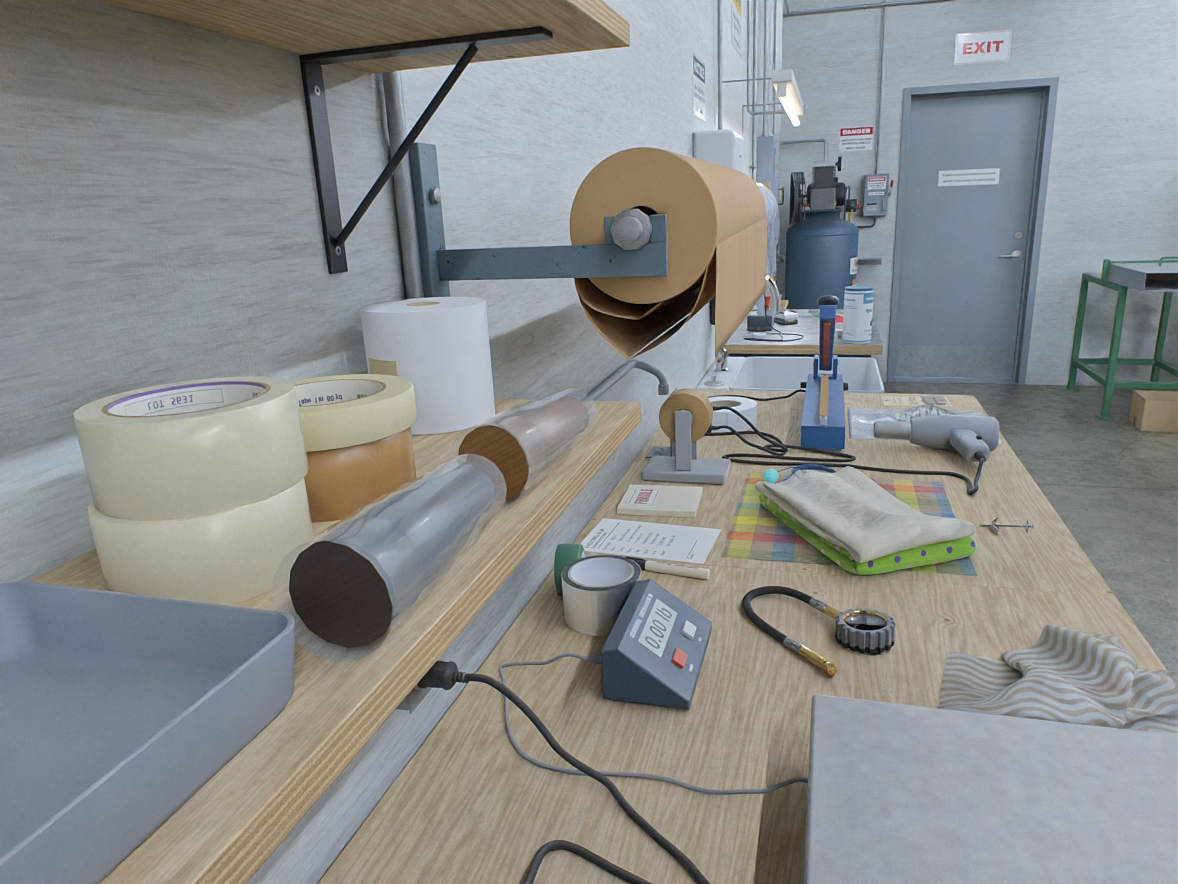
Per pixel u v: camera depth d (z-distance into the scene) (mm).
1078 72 5399
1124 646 960
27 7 418
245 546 391
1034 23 5385
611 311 834
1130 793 632
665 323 1035
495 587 434
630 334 898
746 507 1453
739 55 3503
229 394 450
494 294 1031
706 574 1176
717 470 1594
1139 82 5320
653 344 873
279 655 292
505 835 715
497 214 1029
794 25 5788
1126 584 2972
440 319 656
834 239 5493
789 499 1340
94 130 461
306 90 642
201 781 259
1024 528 1309
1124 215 5575
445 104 879
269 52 602
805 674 937
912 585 1137
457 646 966
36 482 436
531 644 1029
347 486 493
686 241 768
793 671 944
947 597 1098
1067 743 694
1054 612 1045
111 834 224
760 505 1459
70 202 448
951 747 697
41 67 427
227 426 377
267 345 615
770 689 911
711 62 2728
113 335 480
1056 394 5748
